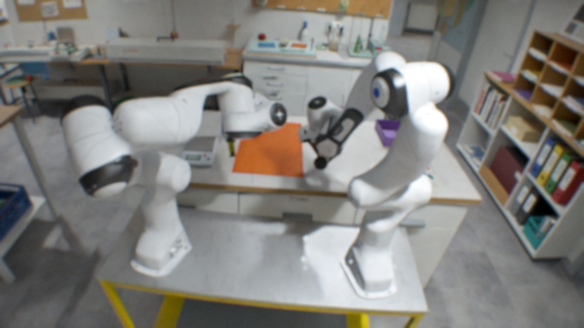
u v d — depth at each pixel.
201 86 0.759
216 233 1.204
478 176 2.938
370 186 0.874
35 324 1.553
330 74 2.885
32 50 2.894
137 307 1.728
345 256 1.127
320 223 1.281
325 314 1.522
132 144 0.617
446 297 1.894
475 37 3.620
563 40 1.933
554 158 1.978
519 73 2.361
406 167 0.785
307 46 2.985
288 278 1.062
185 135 0.694
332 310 1.002
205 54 2.794
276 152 1.477
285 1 3.030
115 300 1.085
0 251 1.709
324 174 1.366
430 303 1.858
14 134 3.095
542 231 2.108
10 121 1.675
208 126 1.636
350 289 1.039
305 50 2.870
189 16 3.153
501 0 3.114
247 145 1.510
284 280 1.055
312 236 1.222
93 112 0.610
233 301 1.011
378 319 1.767
